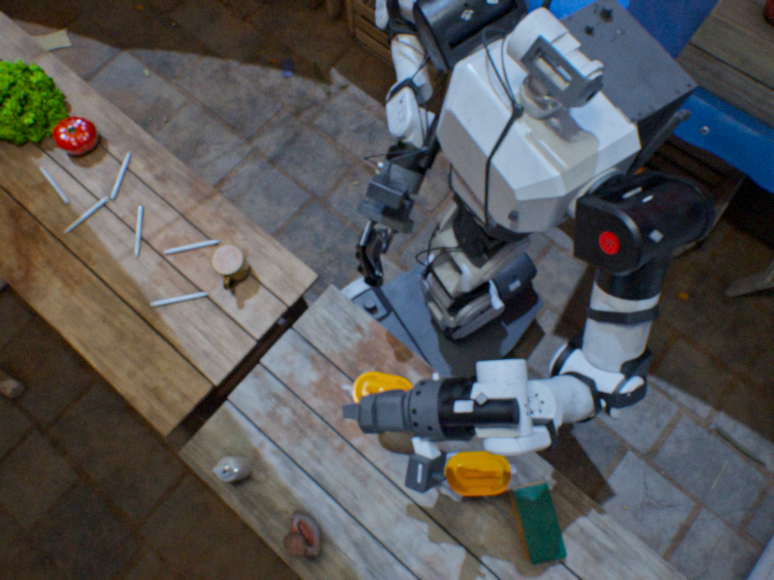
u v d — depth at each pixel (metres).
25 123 1.413
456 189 0.958
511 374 0.681
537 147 0.719
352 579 1.132
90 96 1.532
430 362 1.878
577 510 1.166
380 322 1.901
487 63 0.760
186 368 1.299
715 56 1.403
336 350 1.276
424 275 1.481
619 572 1.129
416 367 1.262
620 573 1.129
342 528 1.162
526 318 1.921
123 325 1.333
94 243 1.398
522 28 0.647
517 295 1.897
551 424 0.721
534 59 0.647
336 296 1.316
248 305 1.343
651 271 0.714
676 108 0.787
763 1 1.335
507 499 1.174
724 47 1.370
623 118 0.730
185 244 1.394
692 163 2.097
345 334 1.287
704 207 0.707
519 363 0.688
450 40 0.818
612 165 0.732
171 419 1.264
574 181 0.718
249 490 1.187
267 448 1.213
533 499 1.129
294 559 1.145
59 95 1.499
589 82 0.606
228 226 1.408
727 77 1.426
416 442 0.758
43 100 1.469
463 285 1.251
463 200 0.936
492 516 1.164
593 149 0.717
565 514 1.164
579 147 0.718
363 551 1.148
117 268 1.377
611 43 0.768
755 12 1.326
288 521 1.167
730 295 2.081
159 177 1.453
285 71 2.446
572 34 0.772
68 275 1.373
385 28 1.066
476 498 1.175
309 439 1.216
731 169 2.004
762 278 1.903
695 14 1.574
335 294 1.317
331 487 1.186
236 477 1.096
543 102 0.700
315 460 1.203
